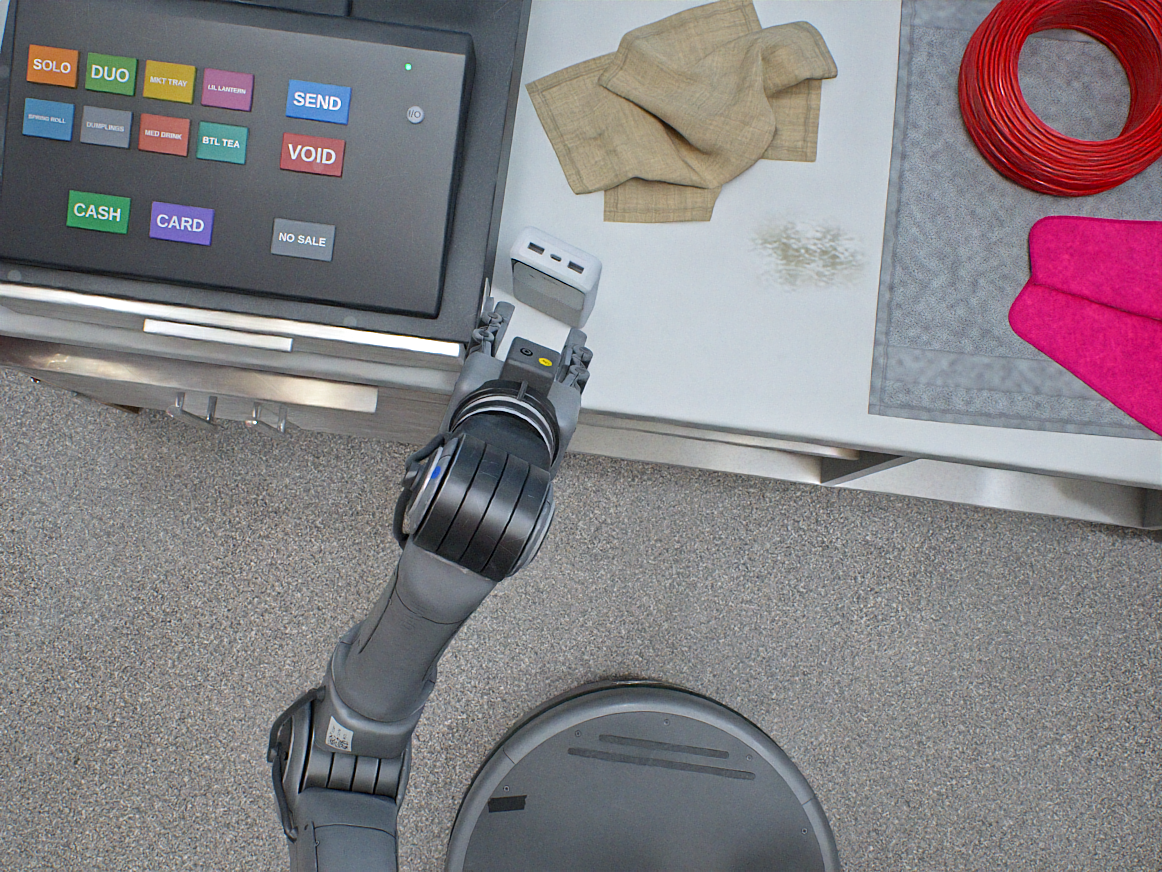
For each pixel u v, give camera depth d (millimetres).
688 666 1954
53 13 988
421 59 986
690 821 1677
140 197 1002
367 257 1003
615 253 1133
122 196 1002
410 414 1452
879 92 1149
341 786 889
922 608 1965
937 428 1120
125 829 1924
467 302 1021
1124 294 1115
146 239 1005
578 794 1679
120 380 1182
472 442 706
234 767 1934
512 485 695
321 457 1981
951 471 1835
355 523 1971
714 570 1968
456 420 772
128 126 993
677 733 1688
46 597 1957
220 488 1975
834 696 1951
